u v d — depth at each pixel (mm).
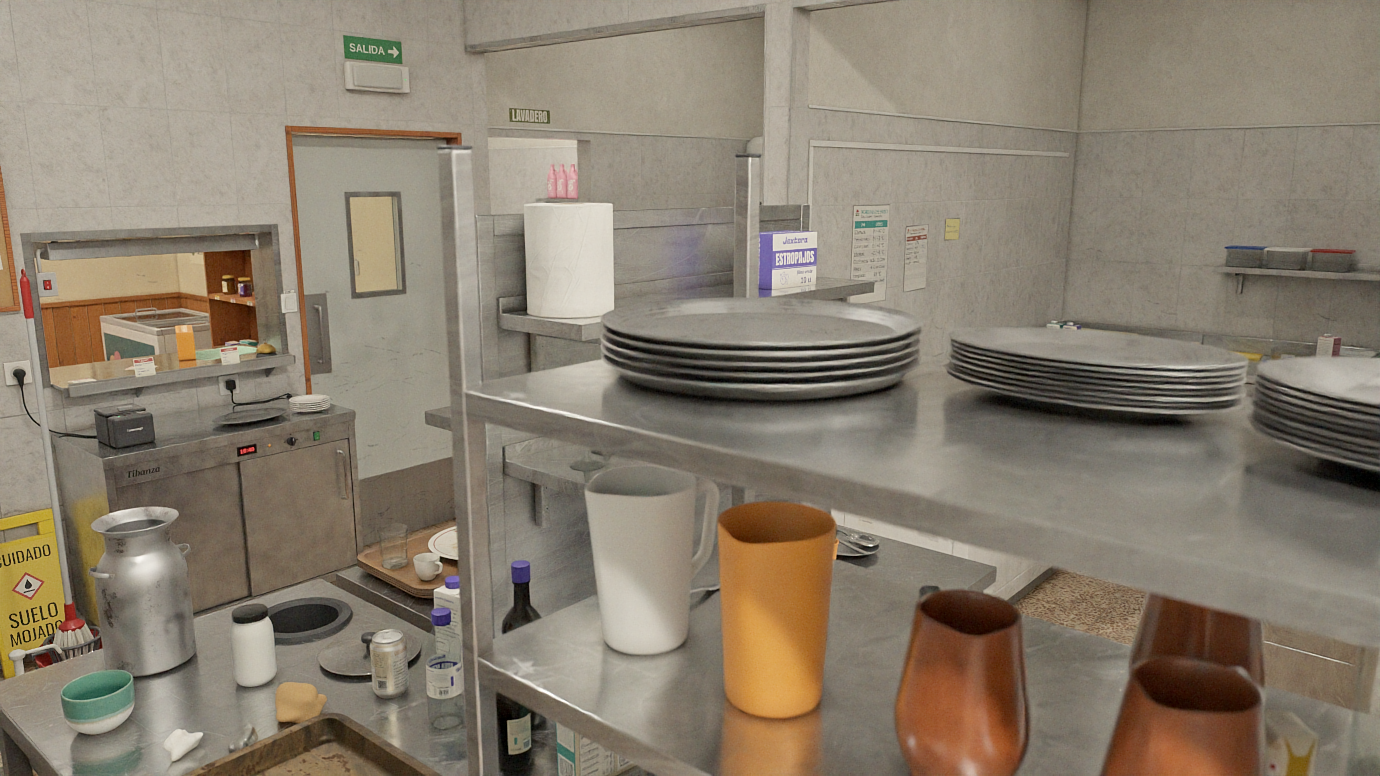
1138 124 5720
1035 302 5820
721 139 6909
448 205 1054
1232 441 883
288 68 4276
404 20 4662
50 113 3631
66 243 3766
